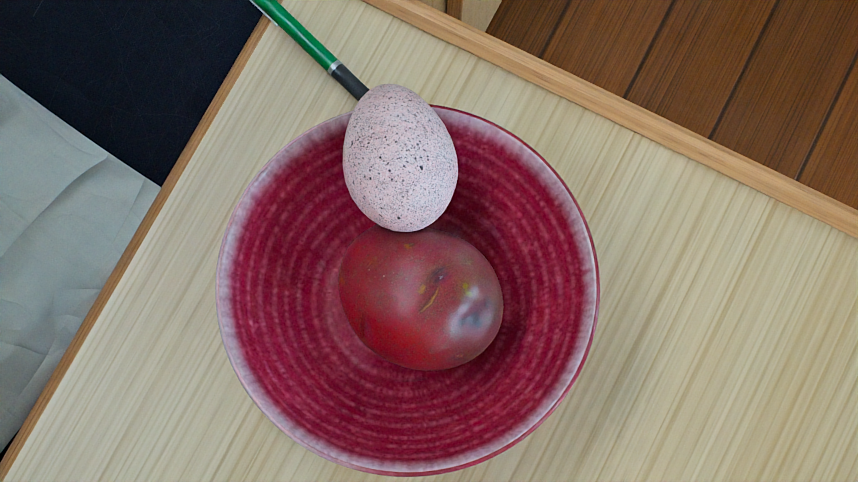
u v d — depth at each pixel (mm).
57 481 874
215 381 888
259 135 925
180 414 883
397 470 810
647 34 1735
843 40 1732
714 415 881
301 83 934
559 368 833
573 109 928
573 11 1743
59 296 1125
